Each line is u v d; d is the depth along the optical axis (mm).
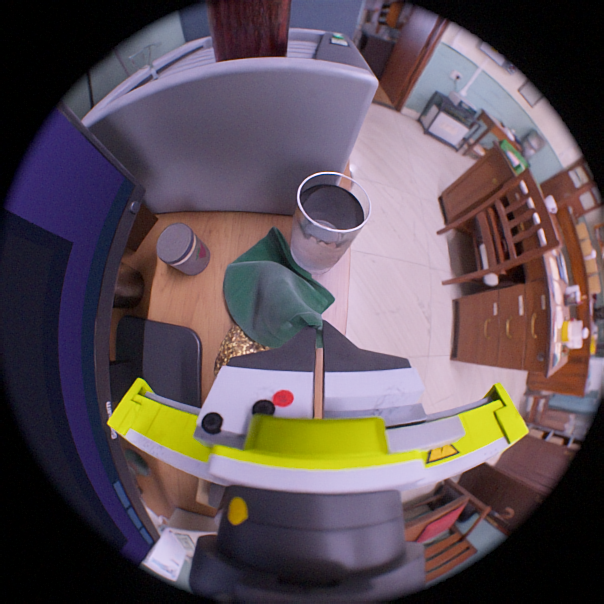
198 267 244
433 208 1218
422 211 1197
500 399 51
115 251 122
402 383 61
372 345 1027
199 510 192
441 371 1045
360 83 73
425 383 1025
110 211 103
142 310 243
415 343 1052
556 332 340
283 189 218
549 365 313
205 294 257
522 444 746
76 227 71
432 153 1355
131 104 60
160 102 73
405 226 1157
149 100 66
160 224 264
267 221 280
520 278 693
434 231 1182
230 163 170
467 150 1346
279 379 67
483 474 690
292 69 68
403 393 58
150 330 230
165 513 173
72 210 62
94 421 80
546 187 1037
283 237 253
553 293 352
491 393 56
